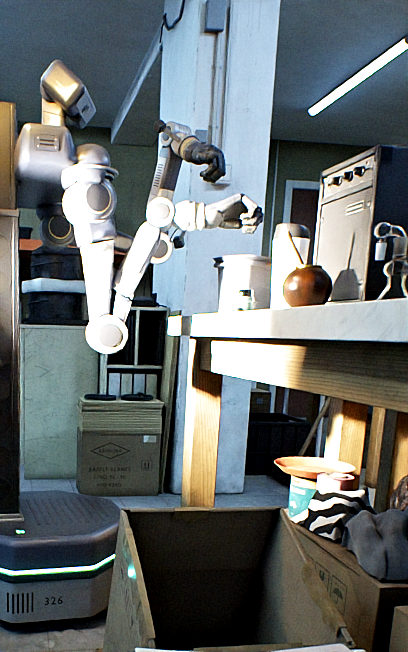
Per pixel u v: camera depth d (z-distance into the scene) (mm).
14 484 1650
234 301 1418
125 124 4701
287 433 3398
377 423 3123
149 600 1117
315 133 5171
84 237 1405
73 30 3508
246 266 1488
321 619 875
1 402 1597
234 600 1144
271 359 1220
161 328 2998
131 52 3764
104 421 2822
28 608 1549
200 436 1738
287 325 1011
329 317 876
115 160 5214
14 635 1561
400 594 1035
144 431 2857
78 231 1427
